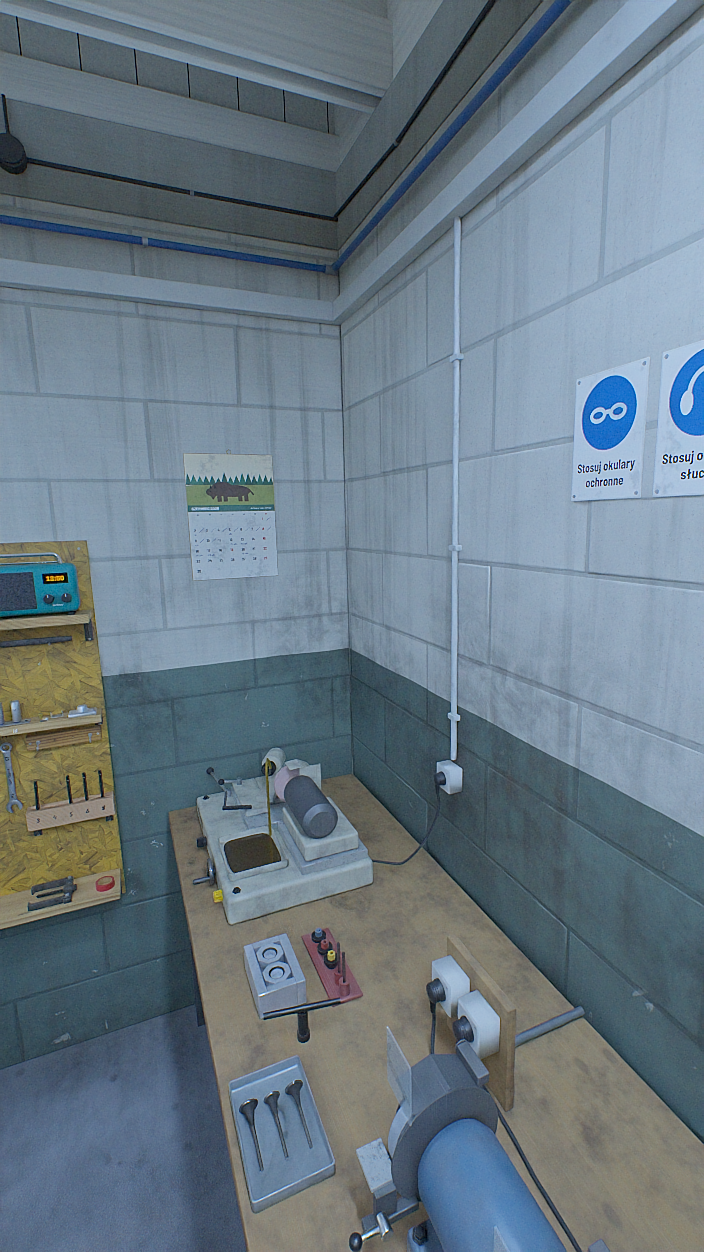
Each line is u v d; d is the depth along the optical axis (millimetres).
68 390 1726
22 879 1881
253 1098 968
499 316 1219
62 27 1340
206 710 2051
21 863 1872
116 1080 1924
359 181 1764
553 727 1184
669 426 871
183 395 1854
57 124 1609
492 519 1307
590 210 974
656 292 874
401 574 1757
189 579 1954
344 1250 791
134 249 1733
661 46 830
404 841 1785
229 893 1439
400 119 1508
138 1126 1776
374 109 1633
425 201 1441
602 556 1020
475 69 1210
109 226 1700
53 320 1683
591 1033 1112
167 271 1777
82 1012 2051
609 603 1016
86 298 1706
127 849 2020
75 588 1714
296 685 2172
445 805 1640
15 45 1585
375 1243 798
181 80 1752
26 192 1606
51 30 1610
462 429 1385
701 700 869
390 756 1965
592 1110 969
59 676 1826
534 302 1118
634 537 953
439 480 1503
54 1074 1950
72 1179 1637
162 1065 1974
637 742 988
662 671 928
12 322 1644
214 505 1942
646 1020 1028
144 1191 1603
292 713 2184
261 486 1994
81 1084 1913
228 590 2013
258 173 1831
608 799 1063
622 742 1019
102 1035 2095
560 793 1183
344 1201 848
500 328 1219
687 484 853
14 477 1707
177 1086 1899
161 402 1832
